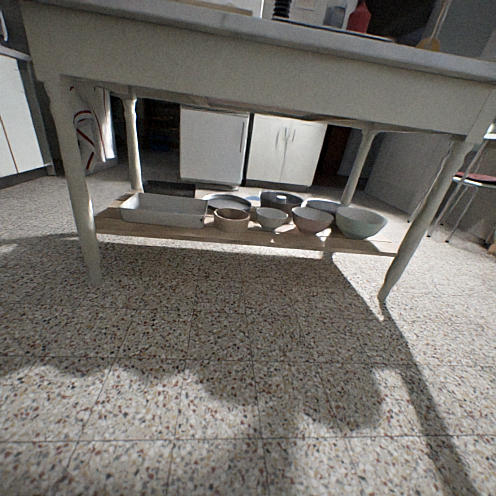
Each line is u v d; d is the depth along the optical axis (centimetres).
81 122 83.5
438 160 219.5
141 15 52.2
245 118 206.6
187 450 50.4
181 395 60.1
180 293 94.5
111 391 58.9
